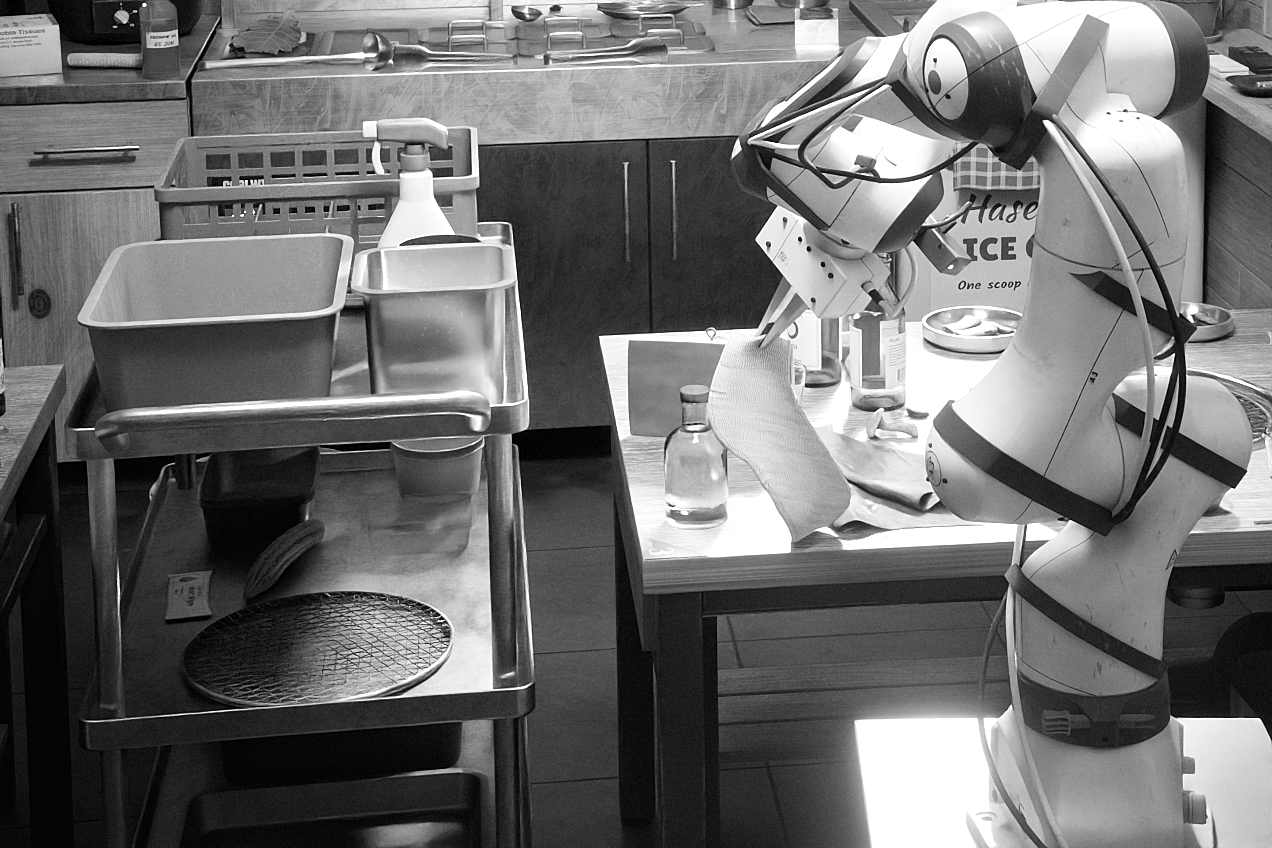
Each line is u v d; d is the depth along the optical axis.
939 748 2.058
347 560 2.883
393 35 4.635
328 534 2.962
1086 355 1.794
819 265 2.311
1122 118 1.779
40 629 3.088
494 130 4.315
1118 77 1.806
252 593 2.773
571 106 4.323
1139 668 1.867
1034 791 1.852
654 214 4.393
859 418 2.827
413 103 4.288
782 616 3.871
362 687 2.548
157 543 2.947
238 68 4.337
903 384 2.855
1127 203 1.754
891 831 1.927
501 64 4.331
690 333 3.153
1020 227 4.561
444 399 2.337
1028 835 1.817
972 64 1.778
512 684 2.516
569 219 4.376
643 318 4.430
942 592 2.482
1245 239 4.455
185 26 4.615
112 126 4.245
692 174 4.386
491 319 2.458
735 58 4.380
